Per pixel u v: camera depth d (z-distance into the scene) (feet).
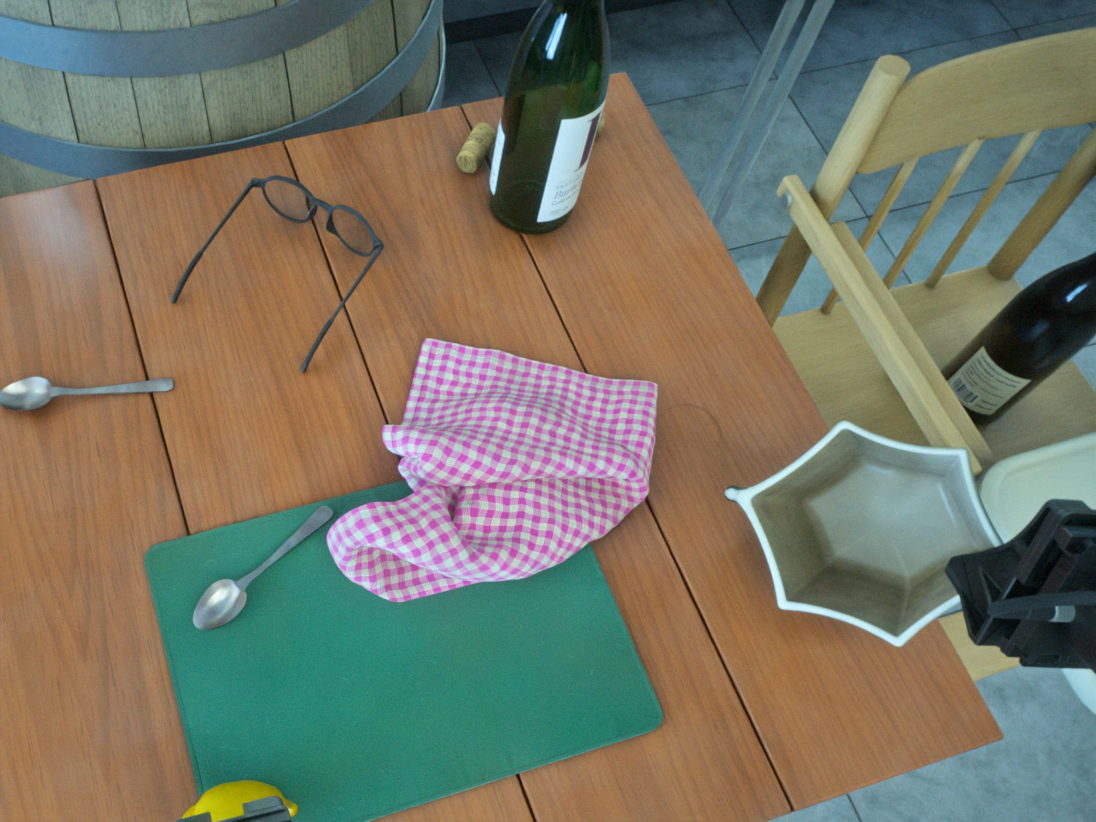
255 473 2.532
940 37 7.016
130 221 2.844
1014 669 5.089
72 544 2.428
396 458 2.570
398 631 2.362
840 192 2.927
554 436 2.464
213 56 2.954
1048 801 4.819
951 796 4.805
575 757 2.274
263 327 2.716
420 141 3.023
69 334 2.676
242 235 2.843
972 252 6.219
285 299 2.758
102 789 2.193
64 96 3.033
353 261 2.824
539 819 2.213
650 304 2.813
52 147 3.197
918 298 3.663
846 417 3.433
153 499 2.488
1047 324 2.975
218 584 2.352
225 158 2.958
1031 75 2.840
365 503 2.497
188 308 2.730
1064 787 4.851
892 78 2.583
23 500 2.469
